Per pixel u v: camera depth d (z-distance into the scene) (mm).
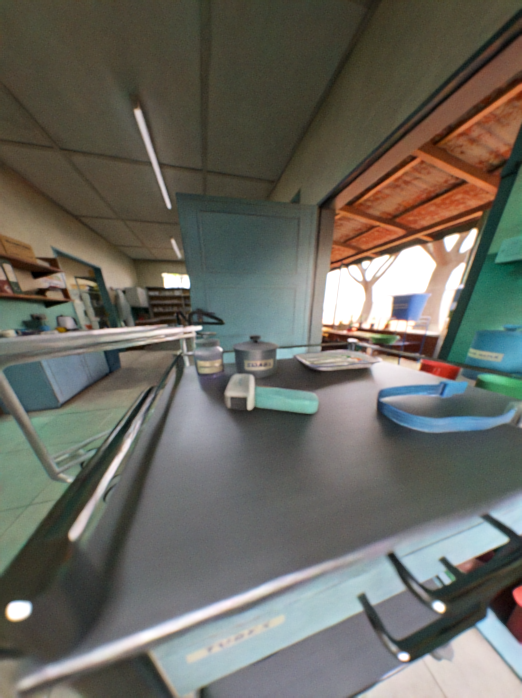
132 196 2139
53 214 2168
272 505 124
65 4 804
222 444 181
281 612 143
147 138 1367
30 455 1011
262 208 1271
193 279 1341
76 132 1372
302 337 1672
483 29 543
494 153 1464
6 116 1252
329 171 1197
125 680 95
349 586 160
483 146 1418
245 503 125
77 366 1735
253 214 1267
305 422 214
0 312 1483
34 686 66
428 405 245
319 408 243
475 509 120
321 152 1248
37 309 1815
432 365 506
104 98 1158
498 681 378
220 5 814
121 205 2313
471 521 181
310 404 220
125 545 104
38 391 1429
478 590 117
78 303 4284
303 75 1064
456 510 118
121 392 1791
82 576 72
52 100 1163
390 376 352
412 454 164
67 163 1652
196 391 302
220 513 119
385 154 892
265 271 1409
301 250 1413
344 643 322
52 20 847
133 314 4251
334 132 1122
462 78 608
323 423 211
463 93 651
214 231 1264
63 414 1418
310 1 808
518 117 1211
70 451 773
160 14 836
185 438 191
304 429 201
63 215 2333
